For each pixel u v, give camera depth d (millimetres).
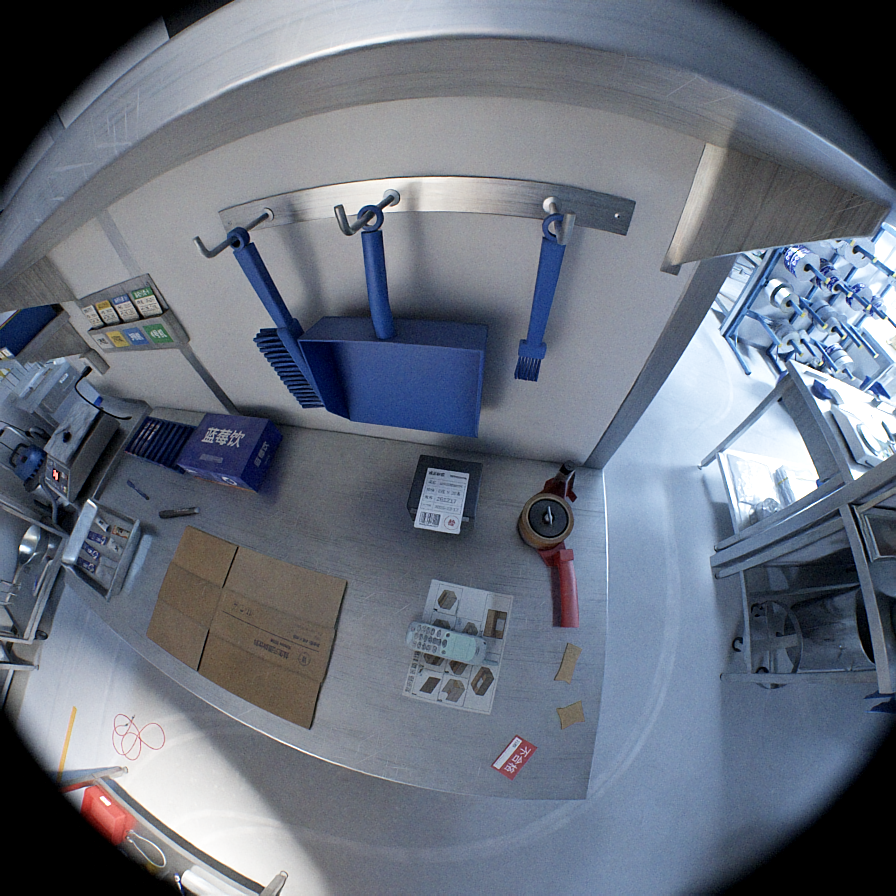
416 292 372
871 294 1131
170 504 587
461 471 553
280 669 412
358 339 333
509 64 66
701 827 515
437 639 441
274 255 338
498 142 208
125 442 704
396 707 396
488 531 567
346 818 669
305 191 260
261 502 598
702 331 2331
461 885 505
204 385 630
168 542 533
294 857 527
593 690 399
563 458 632
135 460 659
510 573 522
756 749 659
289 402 633
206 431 616
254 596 481
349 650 447
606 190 224
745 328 2148
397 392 463
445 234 300
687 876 387
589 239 272
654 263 272
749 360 2137
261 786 701
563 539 501
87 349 543
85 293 380
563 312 358
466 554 544
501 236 292
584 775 316
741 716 773
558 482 599
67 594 1008
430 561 537
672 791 652
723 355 2143
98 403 1493
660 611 1121
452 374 422
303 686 400
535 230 278
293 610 473
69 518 1302
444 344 324
